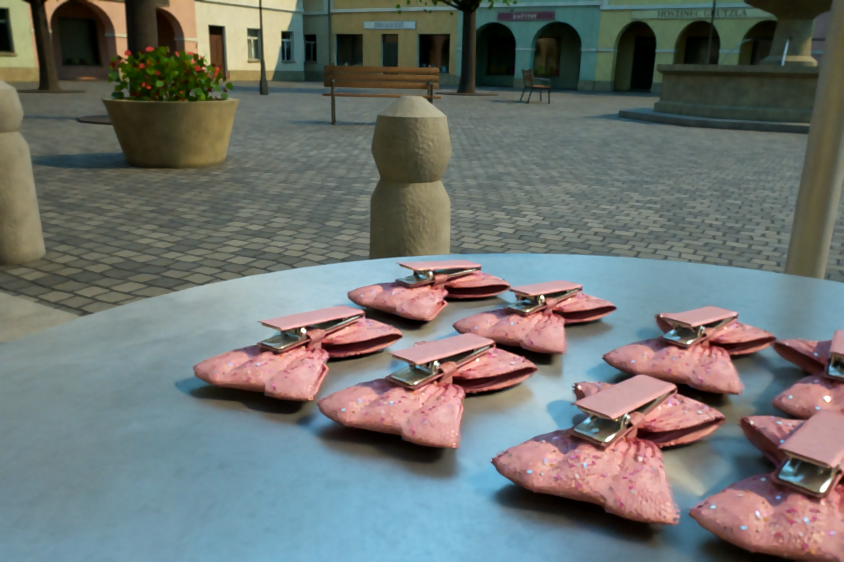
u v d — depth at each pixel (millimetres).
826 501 203
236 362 290
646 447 234
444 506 217
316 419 269
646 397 246
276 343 299
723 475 238
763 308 410
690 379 293
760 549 190
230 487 224
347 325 332
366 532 204
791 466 214
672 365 300
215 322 366
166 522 207
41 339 338
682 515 216
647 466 222
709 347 321
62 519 207
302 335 303
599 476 216
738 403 290
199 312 380
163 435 254
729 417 278
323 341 318
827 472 211
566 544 201
